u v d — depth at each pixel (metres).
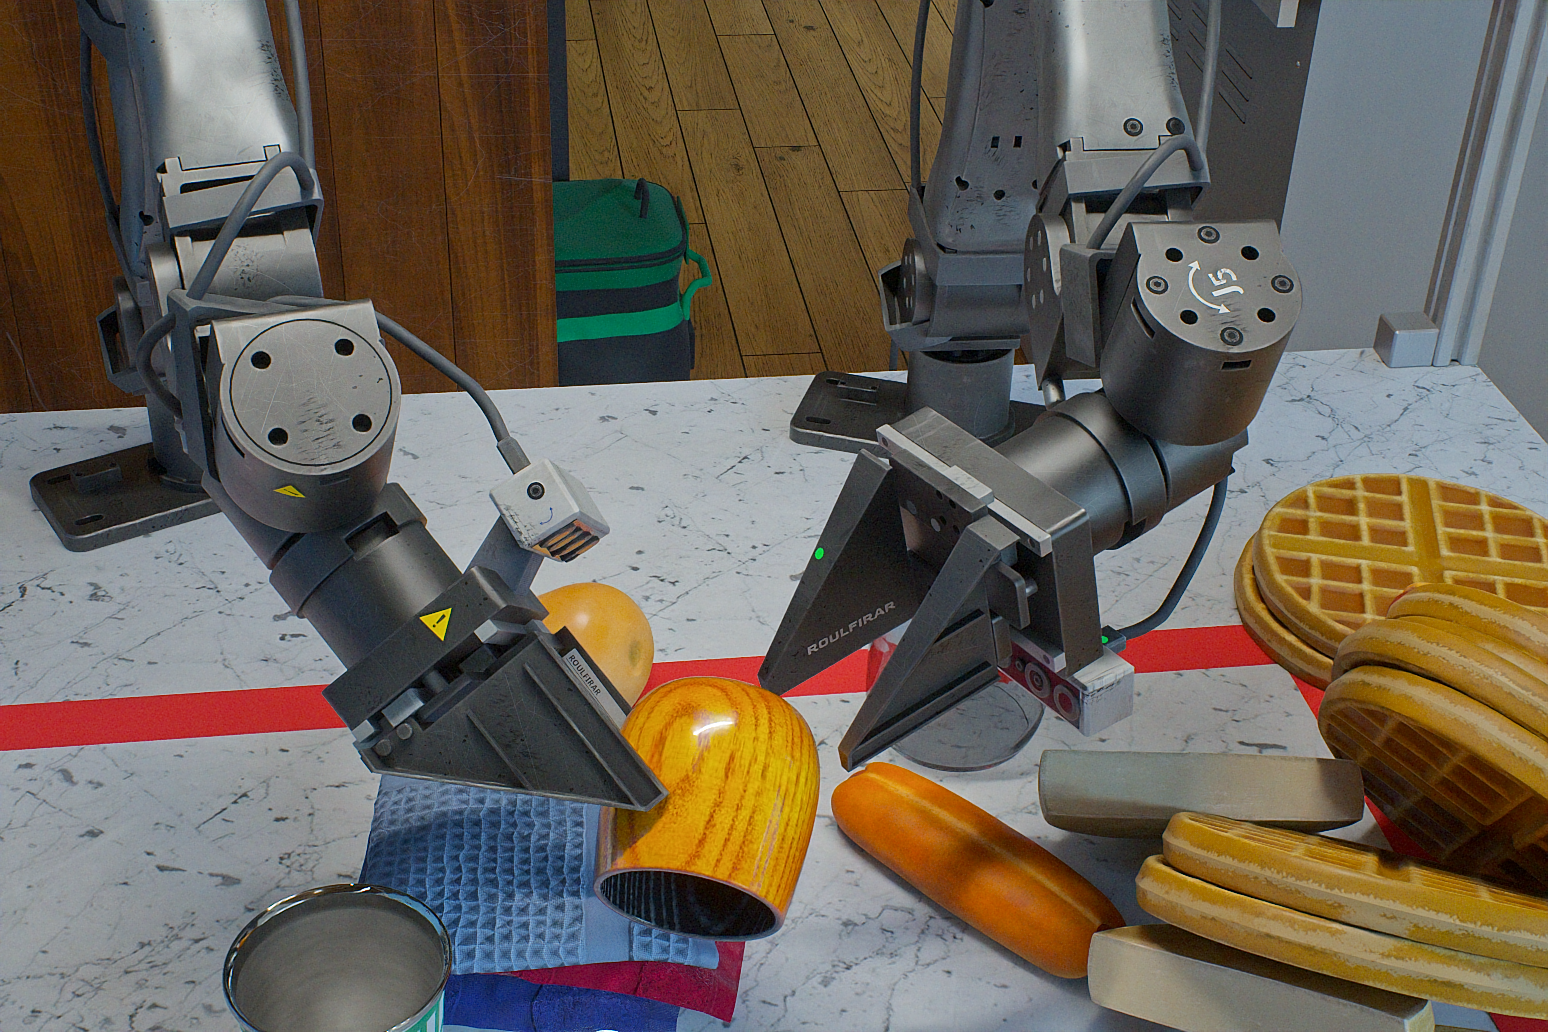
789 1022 0.841
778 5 4.066
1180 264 0.747
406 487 1.170
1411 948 0.727
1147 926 0.840
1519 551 1.084
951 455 0.785
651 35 3.905
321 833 0.928
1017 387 1.288
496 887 0.843
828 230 3.211
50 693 1.005
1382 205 1.867
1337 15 1.761
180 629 1.052
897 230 3.218
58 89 2.212
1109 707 0.810
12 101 2.212
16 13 2.162
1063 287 0.804
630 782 0.731
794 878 0.750
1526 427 1.266
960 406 1.189
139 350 0.735
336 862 0.912
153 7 0.805
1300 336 1.932
